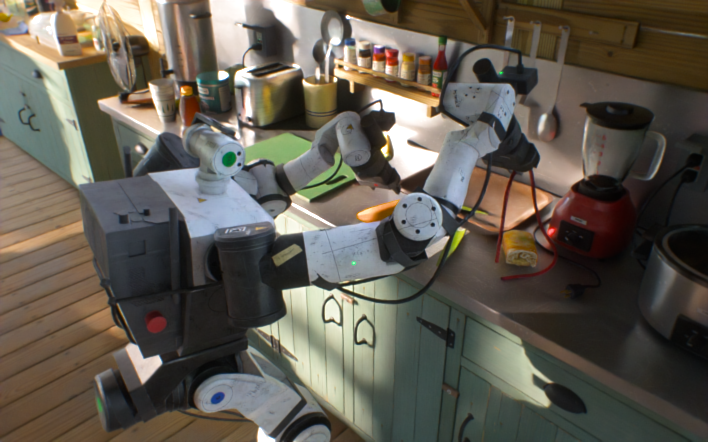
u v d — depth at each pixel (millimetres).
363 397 2007
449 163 1009
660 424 1226
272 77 2259
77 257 3208
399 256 940
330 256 944
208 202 1076
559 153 1795
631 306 1402
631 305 1405
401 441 1939
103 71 3264
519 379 1456
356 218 1744
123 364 1214
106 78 3289
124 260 987
